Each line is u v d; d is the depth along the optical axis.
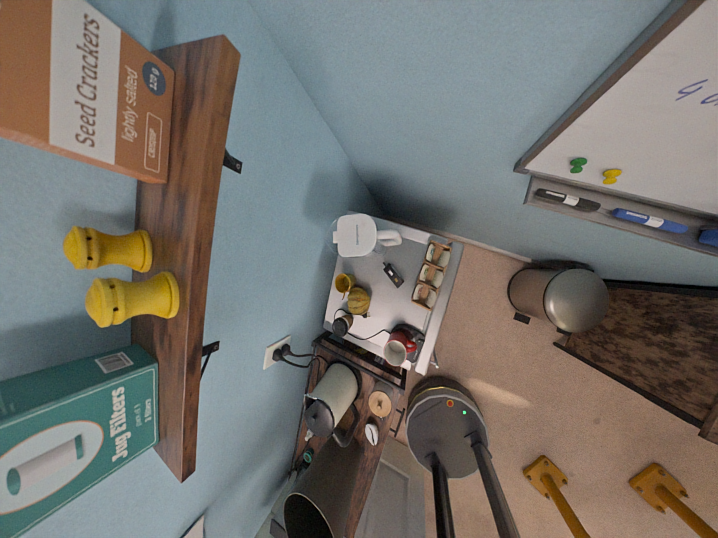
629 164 0.272
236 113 0.283
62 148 0.113
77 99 0.114
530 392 1.232
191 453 0.212
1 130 0.094
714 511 0.913
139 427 0.194
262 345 0.499
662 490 0.954
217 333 0.357
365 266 0.714
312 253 0.628
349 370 0.697
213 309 0.337
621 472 1.068
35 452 0.127
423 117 0.374
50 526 0.188
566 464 1.173
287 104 0.369
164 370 0.199
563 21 0.170
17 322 0.145
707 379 0.503
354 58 0.294
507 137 0.342
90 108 0.121
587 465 1.131
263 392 0.554
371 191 0.987
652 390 0.627
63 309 0.169
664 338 0.630
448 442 1.202
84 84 0.116
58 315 0.167
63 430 0.139
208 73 0.147
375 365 0.713
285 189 0.434
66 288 0.169
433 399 1.221
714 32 0.127
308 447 0.839
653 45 0.148
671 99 0.179
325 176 0.577
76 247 0.144
